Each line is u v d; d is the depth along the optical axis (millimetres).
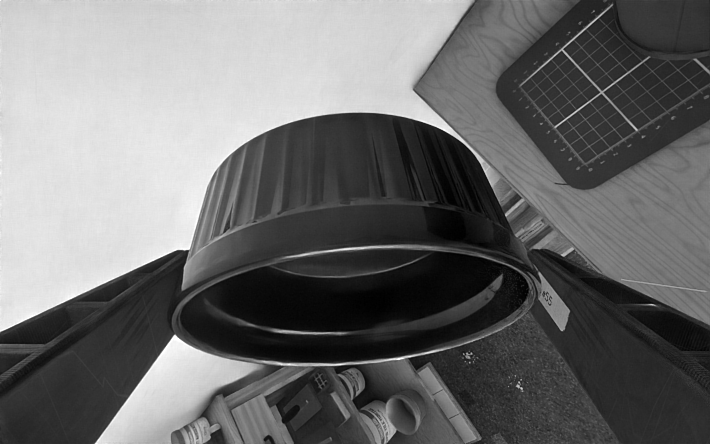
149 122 252
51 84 200
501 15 326
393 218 57
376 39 312
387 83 368
